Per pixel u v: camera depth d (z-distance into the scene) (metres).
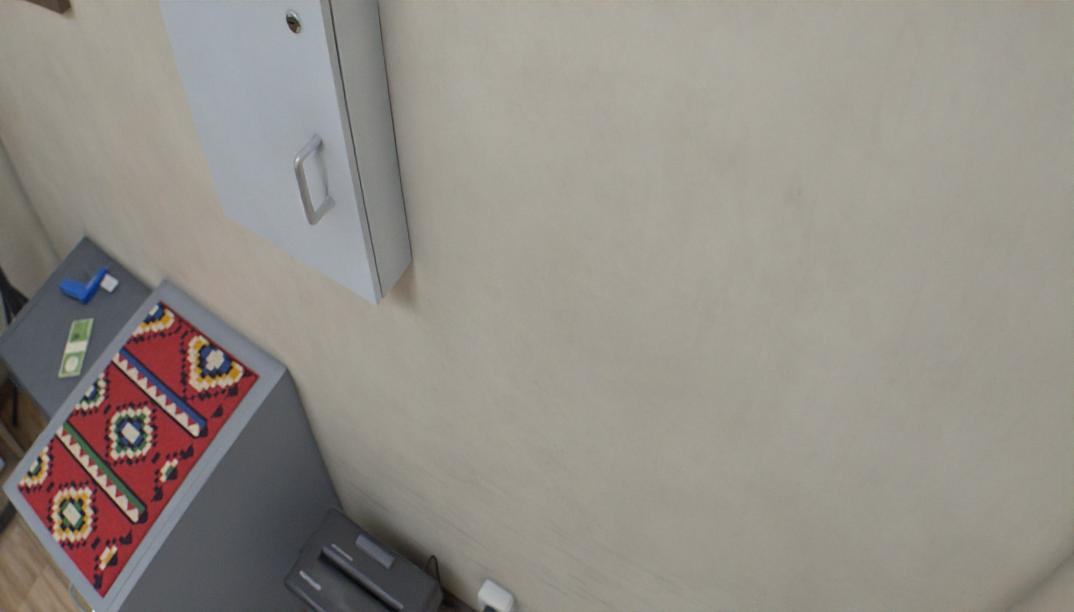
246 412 1.426
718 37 0.528
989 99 0.425
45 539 1.238
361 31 0.690
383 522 1.805
